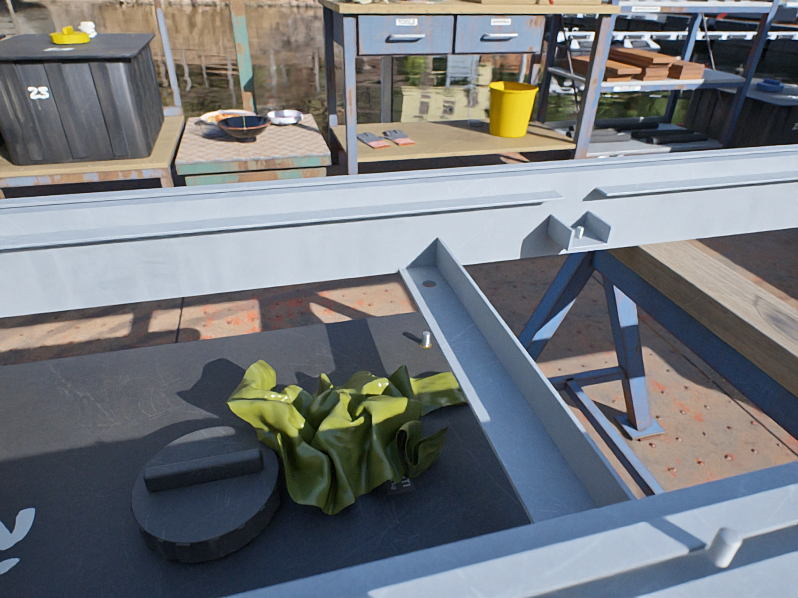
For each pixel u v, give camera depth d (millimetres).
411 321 813
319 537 503
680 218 827
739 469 1234
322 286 1905
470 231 740
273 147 2330
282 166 2256
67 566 474
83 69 1944
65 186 2703
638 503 305
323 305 1799
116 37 2352
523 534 287
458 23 2261
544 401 481
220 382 686
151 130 2268
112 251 626
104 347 1580
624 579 254
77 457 578
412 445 558
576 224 781
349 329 792
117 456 581
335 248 700
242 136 2315
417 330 793
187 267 661
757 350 645
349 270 723
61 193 2620
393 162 3134
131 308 1761
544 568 245
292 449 529
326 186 666
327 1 2363
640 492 1174
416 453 549
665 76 2809
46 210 586
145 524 472
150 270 650
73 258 619
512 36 2308
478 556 276
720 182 780
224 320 1712
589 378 1175
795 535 275
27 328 1654
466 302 648
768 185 838
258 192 644
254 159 2211
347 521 518
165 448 546
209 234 645
